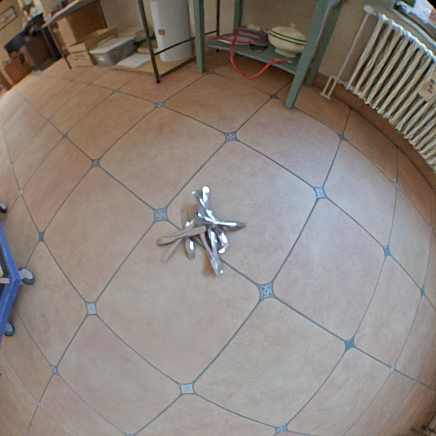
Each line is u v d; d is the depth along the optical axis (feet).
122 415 1.316
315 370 1.549
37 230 2.062
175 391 1.506
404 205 2.202
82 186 2.260
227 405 1.447
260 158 2.363
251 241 2.034
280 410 1.388
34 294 1.761
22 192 2.284
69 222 2.097
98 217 2.117
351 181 2.295
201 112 2.640
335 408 1.296
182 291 1.874
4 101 4.559
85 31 3.281
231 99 2.755
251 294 1.864
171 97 2.789
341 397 1.354
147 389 1.495
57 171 2.369
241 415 1.393
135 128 2.561
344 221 2.105
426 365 1.165
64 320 1.696
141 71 3.111
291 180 2.269
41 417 0.940
